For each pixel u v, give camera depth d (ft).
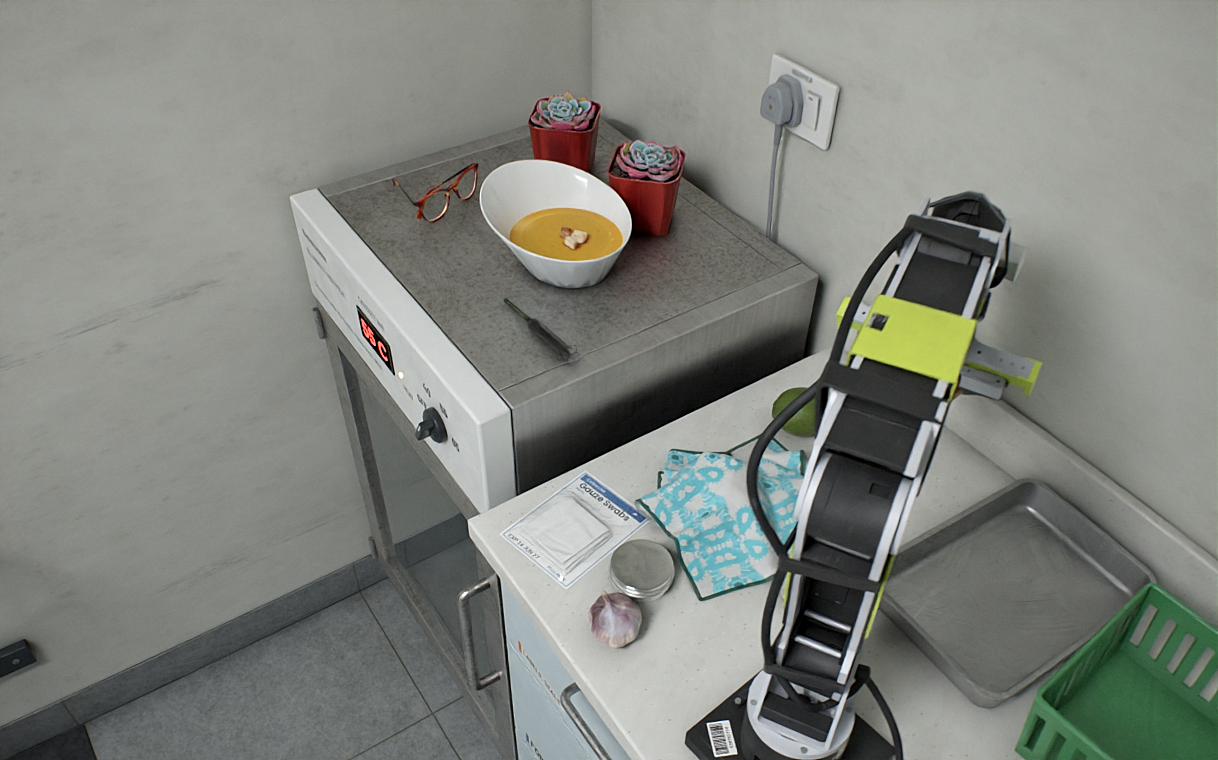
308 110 4.733
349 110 4.854
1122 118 3.036
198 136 4.501
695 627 3.406
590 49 5.457
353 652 6.675
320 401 5.824
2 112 3.942
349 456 6.219
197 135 4.496
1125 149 3.070
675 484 3.730
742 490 3.677
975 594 3.515
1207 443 3.206
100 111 4.182
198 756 6.100
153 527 5.664
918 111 3.721
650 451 4.022
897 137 3.857
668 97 5.028
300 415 5.801
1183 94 2.831
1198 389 3.164
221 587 6.253
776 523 3.719
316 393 5.772
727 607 3.468
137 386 5.074
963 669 3.148
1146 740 3.077
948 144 3.662
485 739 6.223
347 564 6.810
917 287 2.367
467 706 6.390
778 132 4.281
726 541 3.645
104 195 4.407
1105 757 2.705
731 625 3.414
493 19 5.011
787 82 4.138
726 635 3.384
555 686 3.957
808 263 4.596
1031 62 3.236
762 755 2.884
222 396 5.411
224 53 4.349
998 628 3.410
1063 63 3.137
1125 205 3.146
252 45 4.400
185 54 4.253
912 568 3.591
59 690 5.960
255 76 4.491
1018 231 3.547
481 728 6.278
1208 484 3.258
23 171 4.133
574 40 5.362
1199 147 2.853
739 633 3.391
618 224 4.389
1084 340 3.484
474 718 6.328
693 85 4.817
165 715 6.301
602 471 3.938
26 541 5.214
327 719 6.310
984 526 3.739
